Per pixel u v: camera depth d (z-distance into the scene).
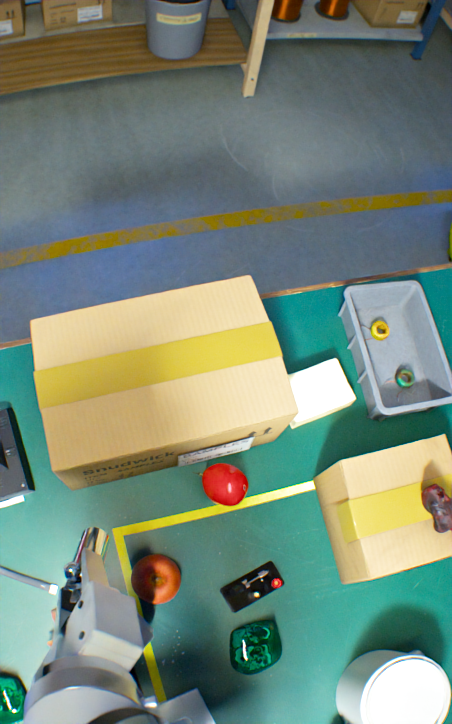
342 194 2.007
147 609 0.719
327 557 0.776
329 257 1.889
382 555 0.669
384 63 2.380
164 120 2.051
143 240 1.826
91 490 0.773
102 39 2.041
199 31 1.947
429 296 0.969
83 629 0.341
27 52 1.973
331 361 0.862
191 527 0.771
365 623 0.743
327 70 2.295
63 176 1.894
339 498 0.727
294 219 1.933
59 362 0.693
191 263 1.813
